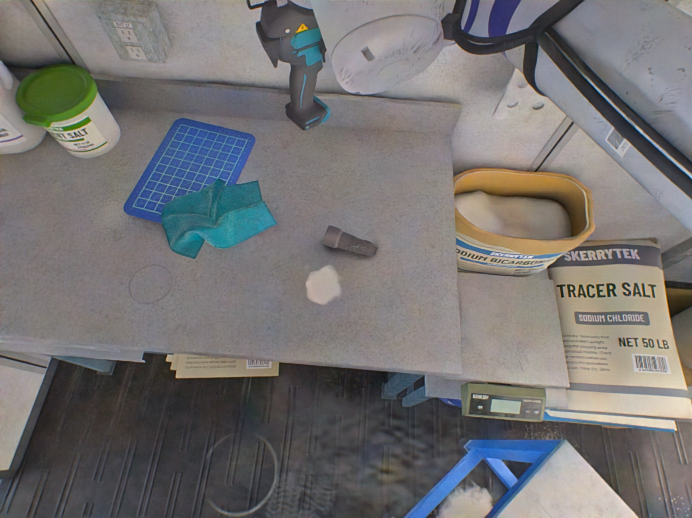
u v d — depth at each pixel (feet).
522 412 3.567
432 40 1.042
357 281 2.749
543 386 3.630
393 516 4.576
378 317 2.645
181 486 4.632
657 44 0.786
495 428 5.008
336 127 3.325
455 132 3.414
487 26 1.128
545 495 2.660
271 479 4.692
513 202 4.001
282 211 2.965
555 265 4.391
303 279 2.742
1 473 4.433
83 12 2.672
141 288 2.677
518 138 3.421
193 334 2.558
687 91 0.740
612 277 4.128
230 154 3.159
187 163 3.108
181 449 4.794
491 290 3.948
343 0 1.006
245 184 3.045
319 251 2.836
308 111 2.359
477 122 3.291
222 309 2.634
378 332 2.603
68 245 2.792
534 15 0.972
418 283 2.757
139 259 2.765
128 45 2.647
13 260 2.731
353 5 0.994
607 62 0.843
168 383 5.107
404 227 2.941
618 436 5.015
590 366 3.948
